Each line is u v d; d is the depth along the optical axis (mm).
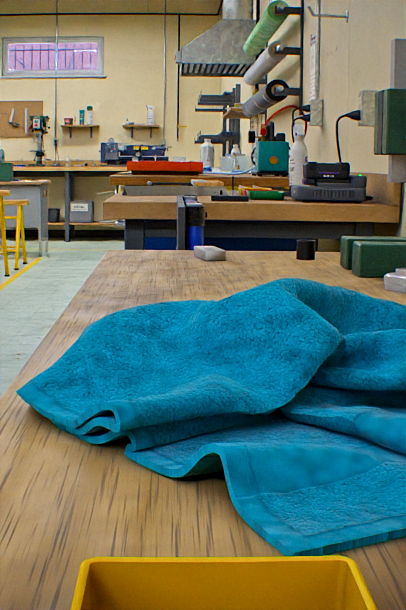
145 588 245
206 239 2421
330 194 2076
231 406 410
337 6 2794
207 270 1105
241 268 1130
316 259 1250
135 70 9746
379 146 1085
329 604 248
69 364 460
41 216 7978
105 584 245
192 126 9882
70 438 426
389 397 478
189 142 9915
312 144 3355
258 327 446
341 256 1161
